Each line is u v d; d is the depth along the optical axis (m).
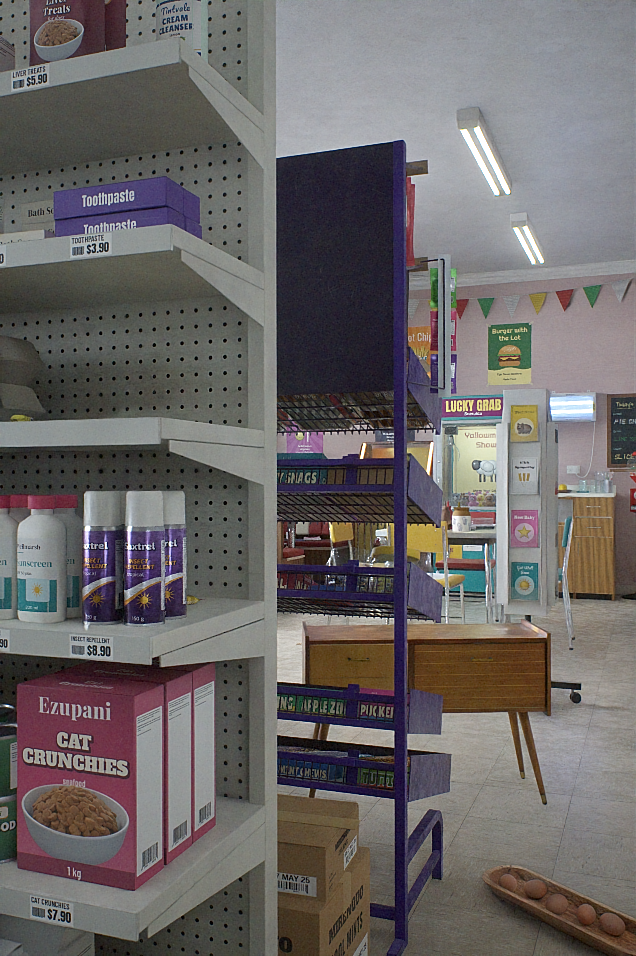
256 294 1.311
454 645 2.851
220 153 1.377
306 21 3.893
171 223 1.143
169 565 1.158
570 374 8.375
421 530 5.184
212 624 1.176
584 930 1.975
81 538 1.181
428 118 4.937
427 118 4.936
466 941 2.025
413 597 2.081
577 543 7.845
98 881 1.073
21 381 1.359
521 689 2.864
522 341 8.531
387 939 2.035
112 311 1.446
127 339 1.436
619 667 4.994
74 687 1.099
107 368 1.449
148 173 1.422
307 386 2.083
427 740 3.595
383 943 2.017
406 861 2.005
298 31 3.979
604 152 5.453
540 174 5.842
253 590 1.341
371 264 2.028
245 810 1.314
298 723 3.851
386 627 3.071
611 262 8.162
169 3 1.259
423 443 8.698
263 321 1.335
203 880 1.151
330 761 2.093
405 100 4.703
